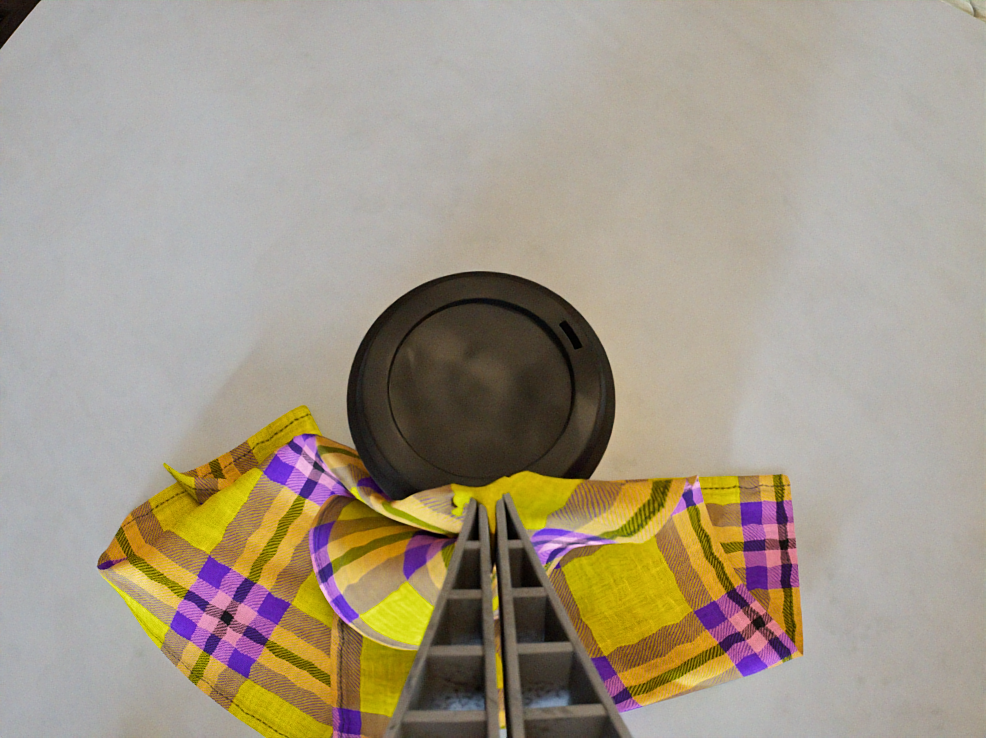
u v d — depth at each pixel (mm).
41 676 280
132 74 392
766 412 324
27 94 390
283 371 330
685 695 284
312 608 285
